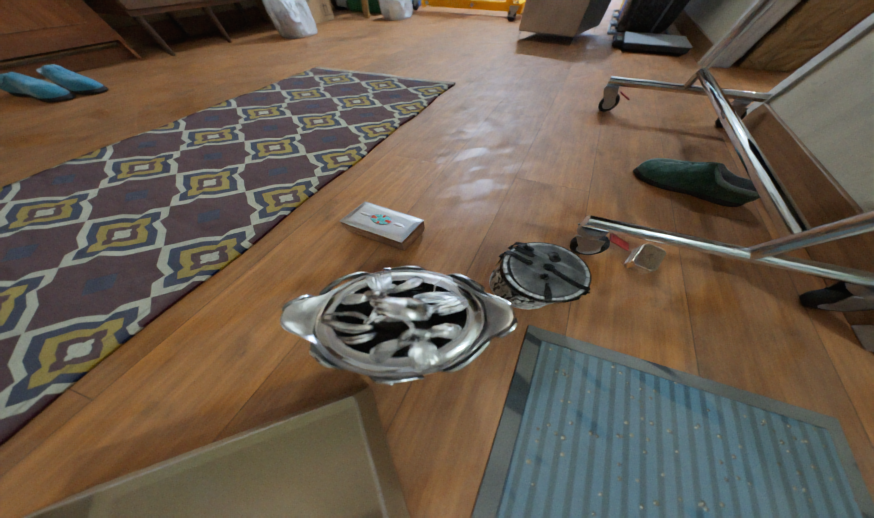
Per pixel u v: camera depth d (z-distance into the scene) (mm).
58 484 226
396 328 299
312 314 244
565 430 252
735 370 297
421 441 250
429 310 214
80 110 712
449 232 432
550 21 1207
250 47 1156
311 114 710
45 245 396
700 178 471
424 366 209
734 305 352
